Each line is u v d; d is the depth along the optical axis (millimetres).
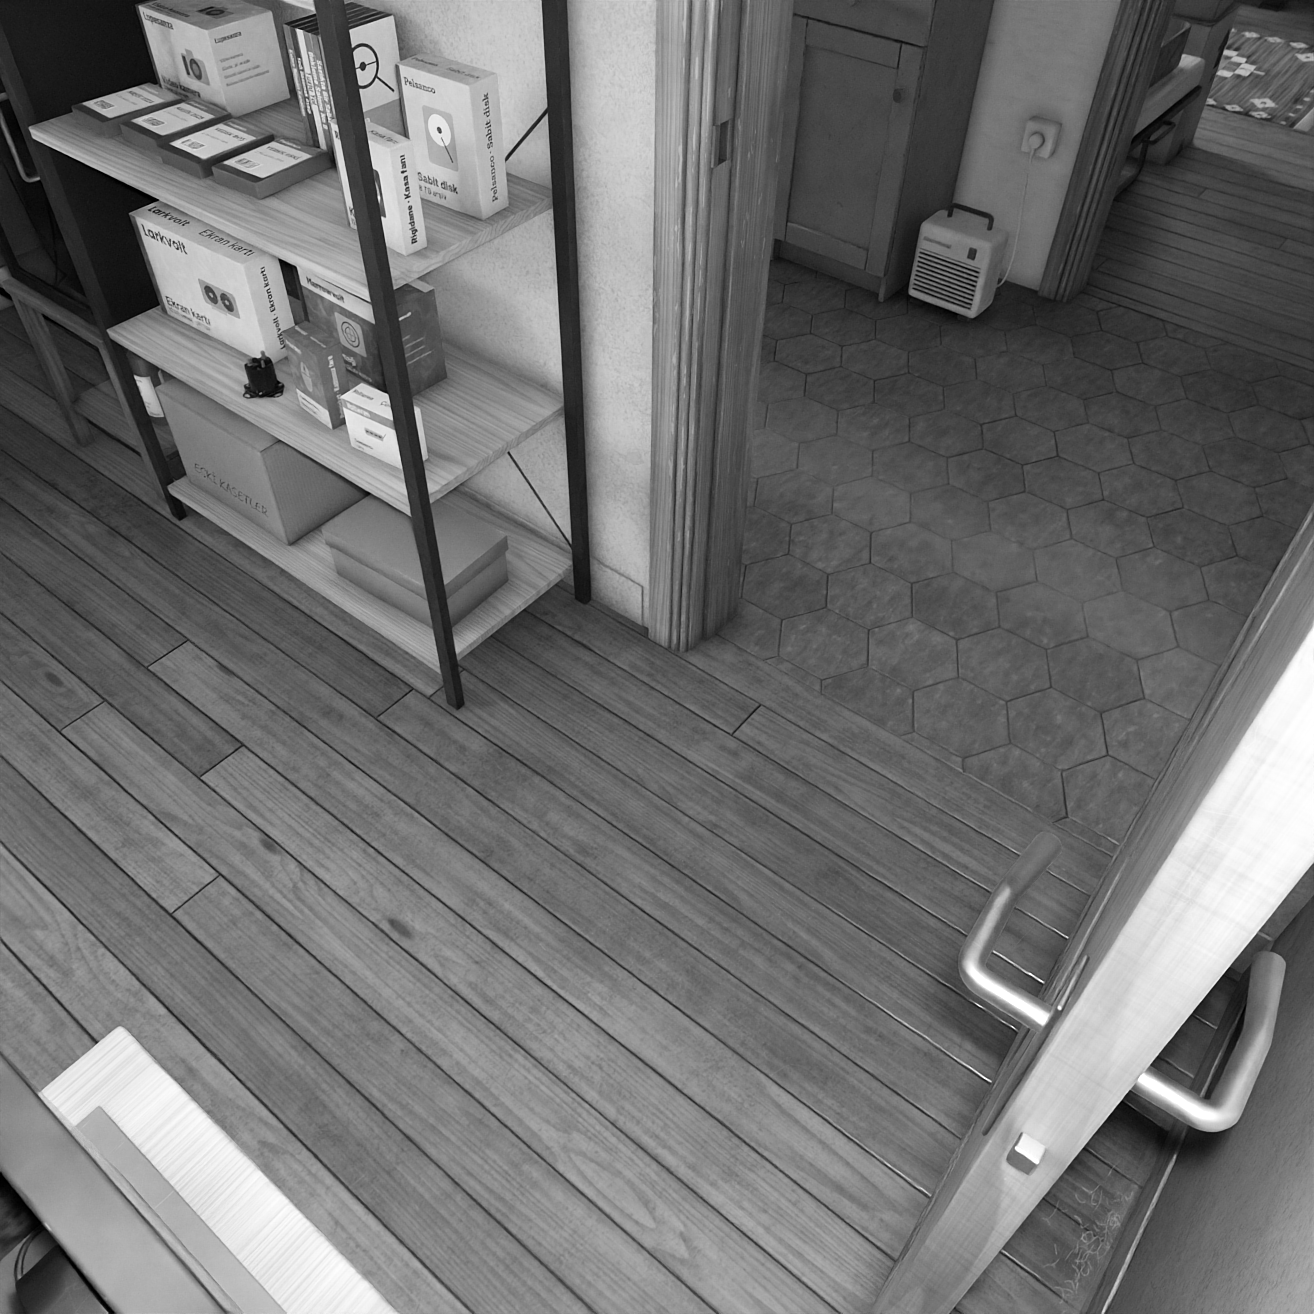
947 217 3046
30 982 1723
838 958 1768
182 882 1849
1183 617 2314
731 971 1751
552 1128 1581
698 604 2158
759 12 1426
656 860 1890
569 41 1557
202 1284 462
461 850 1899
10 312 3090
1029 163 2996
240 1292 635
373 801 1967
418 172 1665
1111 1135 1584
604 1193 1522
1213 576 2402
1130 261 3376
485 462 1880
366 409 1796
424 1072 1634
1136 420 2800
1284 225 3554
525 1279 1448
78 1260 466
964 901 1843
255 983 1727
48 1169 490
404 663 2196
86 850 1889
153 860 1877
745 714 2116
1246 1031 620
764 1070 1642
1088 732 2096
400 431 1661
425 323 1930
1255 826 384
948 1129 1590
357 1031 1676
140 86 1920
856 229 3093
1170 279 3302
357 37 1670
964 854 1906
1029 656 2231
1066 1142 579
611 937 1789
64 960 1750
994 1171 645
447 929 1795
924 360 2980
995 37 2921
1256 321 3141
